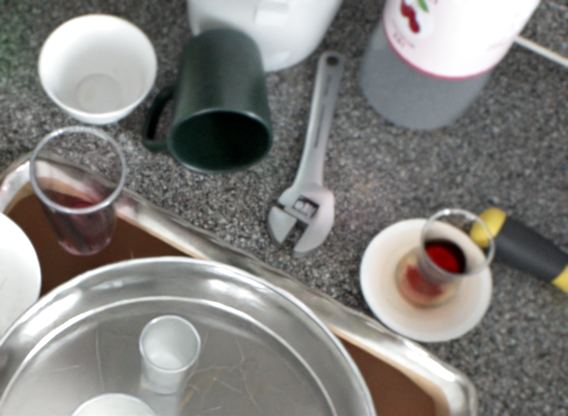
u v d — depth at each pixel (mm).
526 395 719
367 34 809
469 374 723
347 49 804
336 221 758
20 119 780
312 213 744
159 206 759
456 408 708
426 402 712
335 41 807
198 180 767
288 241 752
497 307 739
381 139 780
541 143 782
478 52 674
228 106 686
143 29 807
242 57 714
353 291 741
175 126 708
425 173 772
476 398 699
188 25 809
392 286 735
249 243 751
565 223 761
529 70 802
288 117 785
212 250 738
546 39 794
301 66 799
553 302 741
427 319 724
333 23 812
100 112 775
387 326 717
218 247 734
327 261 748
